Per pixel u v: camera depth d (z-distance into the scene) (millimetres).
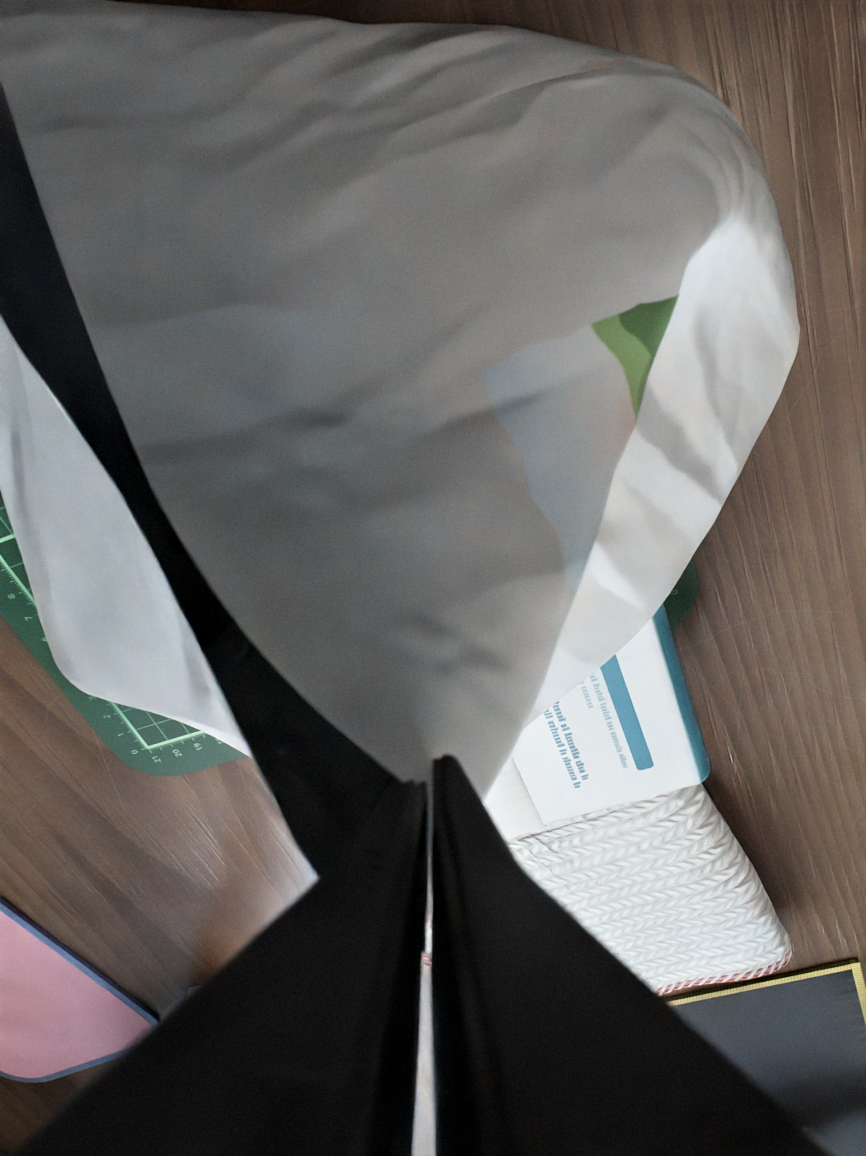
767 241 171
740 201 154
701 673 291
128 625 132
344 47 143
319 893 60
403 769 84
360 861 65
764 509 255
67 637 155
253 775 323
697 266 169
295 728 158
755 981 389
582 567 123
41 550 143
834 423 240
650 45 191
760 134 200
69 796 331
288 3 188
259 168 130
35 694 302
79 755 319
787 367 197
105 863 354
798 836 335
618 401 126
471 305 126
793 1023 405
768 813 328
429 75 139
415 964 71
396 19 189
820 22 188
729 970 353
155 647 128
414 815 76
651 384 183
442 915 66
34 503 137
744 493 252
